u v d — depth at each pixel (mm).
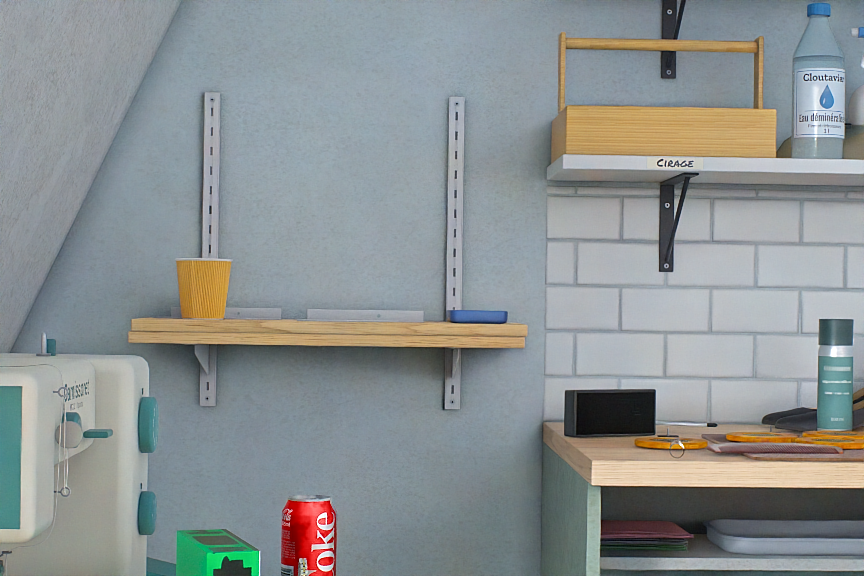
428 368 2742
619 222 2751
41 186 2389
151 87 2733
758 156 2515
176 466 2730
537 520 2745
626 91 2753
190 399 2731
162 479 2729
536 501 2745
